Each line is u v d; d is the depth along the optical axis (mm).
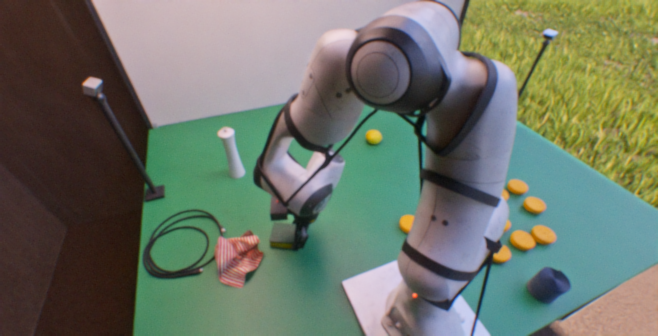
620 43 4283
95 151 1552
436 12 337
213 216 953
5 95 1255
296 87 1476
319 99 429
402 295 648
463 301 757
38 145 1430
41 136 1410
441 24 328
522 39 4488
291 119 496
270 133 571
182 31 1131
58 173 1555
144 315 730
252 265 830
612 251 894
